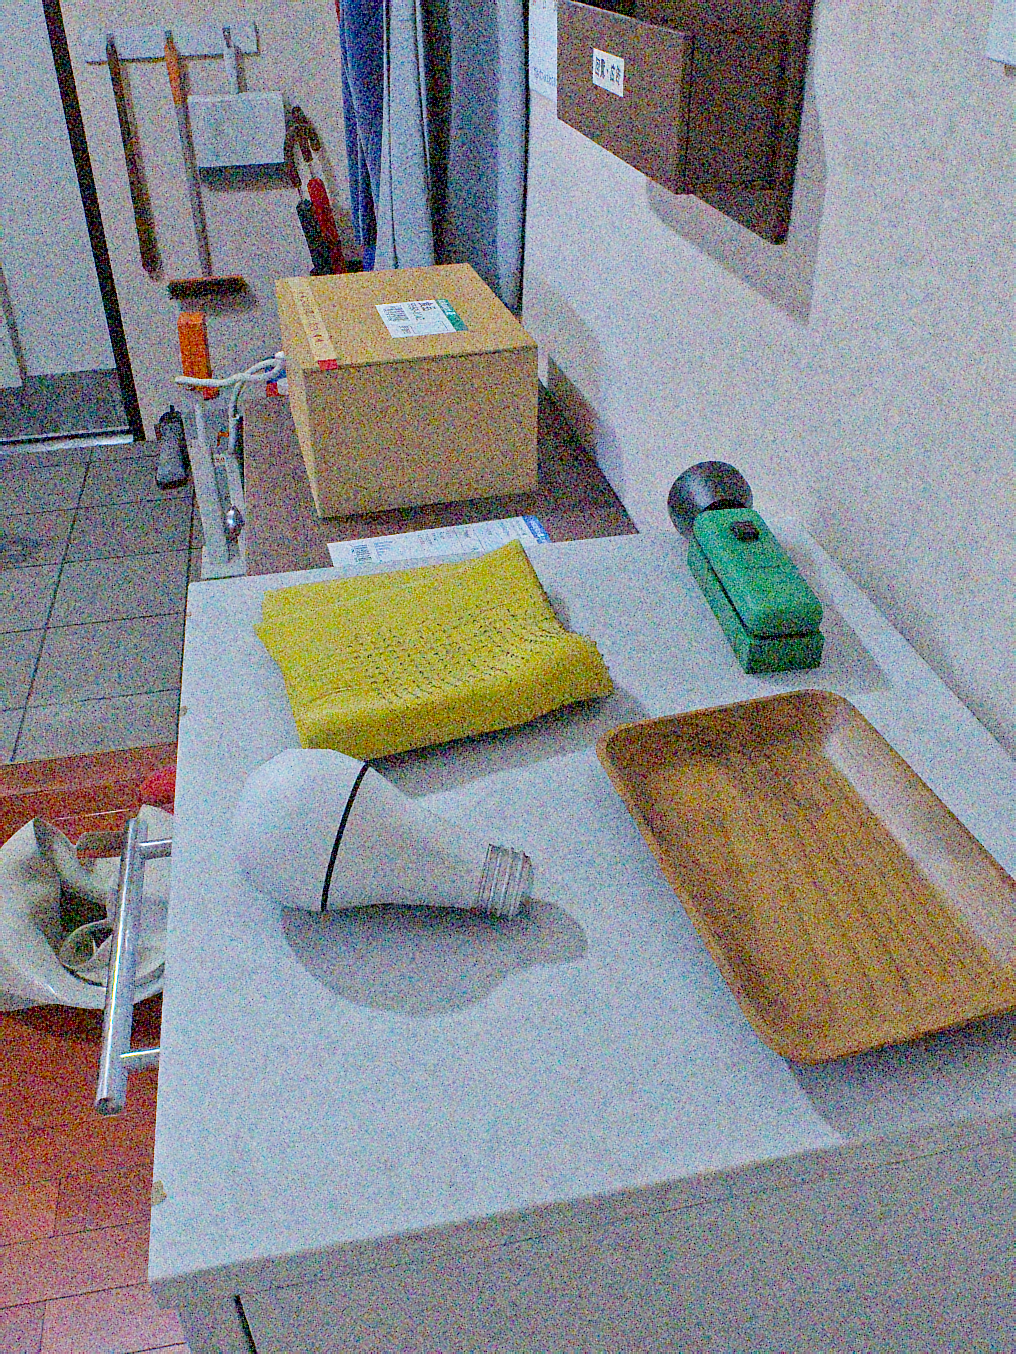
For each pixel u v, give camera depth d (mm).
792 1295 395
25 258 3034
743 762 490
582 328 1183
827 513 676
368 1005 391
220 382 2207
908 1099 356
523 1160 342
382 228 1507
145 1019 1591
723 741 493
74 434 3347
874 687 541
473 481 1114
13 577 2647
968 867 420
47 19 2722
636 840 457
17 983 1529
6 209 2958
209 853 455
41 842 1606
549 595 617
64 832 1915
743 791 475
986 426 506
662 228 899
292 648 548
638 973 401
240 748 511
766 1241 368
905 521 587
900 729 514
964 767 491
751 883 431
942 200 516
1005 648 513
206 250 3047
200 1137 349
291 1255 319
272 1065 371
